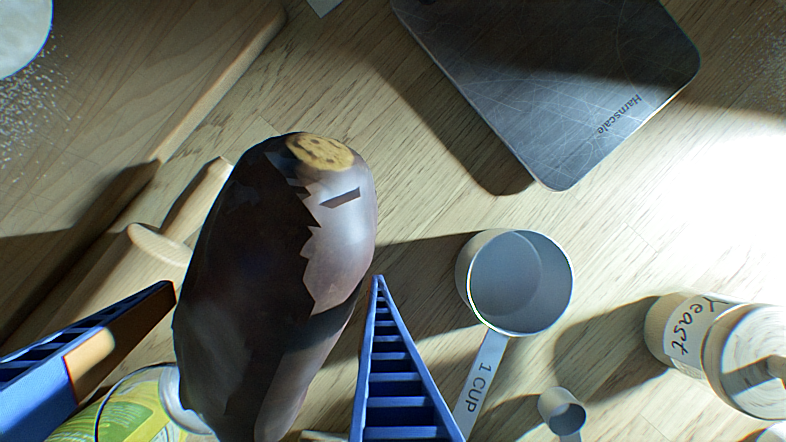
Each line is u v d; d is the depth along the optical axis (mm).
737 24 352
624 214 353
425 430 73
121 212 336
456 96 344
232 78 325
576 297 354
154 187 336
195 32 312
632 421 359
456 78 325
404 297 348
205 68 313
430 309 349
